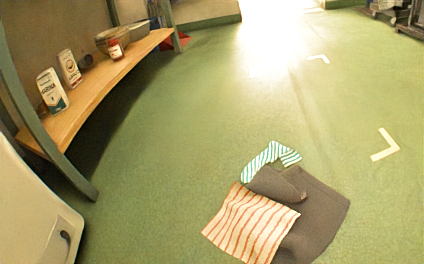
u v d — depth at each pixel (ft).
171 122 1.972
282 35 4.756
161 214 0.863
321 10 7.004
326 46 3.914
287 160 1.523
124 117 1.927
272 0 10.216
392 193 1.093
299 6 8.010
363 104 2.176
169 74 3.166
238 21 6.311
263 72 3.114
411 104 2.028
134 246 0.437
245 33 5.159
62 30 1.665
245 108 2.273
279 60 3.488
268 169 1.370
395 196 1.061
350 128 1.846
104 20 3.093
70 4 1.896
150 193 1.021
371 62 3.119
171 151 1.549
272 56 3.668
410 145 1.494
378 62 3.092
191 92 2.615
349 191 1.190
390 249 0.663
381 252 0.661
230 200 1.109
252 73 3.100
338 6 7.080
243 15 7.355
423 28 3.787
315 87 2.619
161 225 0.763
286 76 2.952
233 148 1.673
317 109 2.188
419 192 1.028
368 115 1.989
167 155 1.490
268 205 1.090
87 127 1.510
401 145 1.521
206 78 3.004
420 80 2.444
